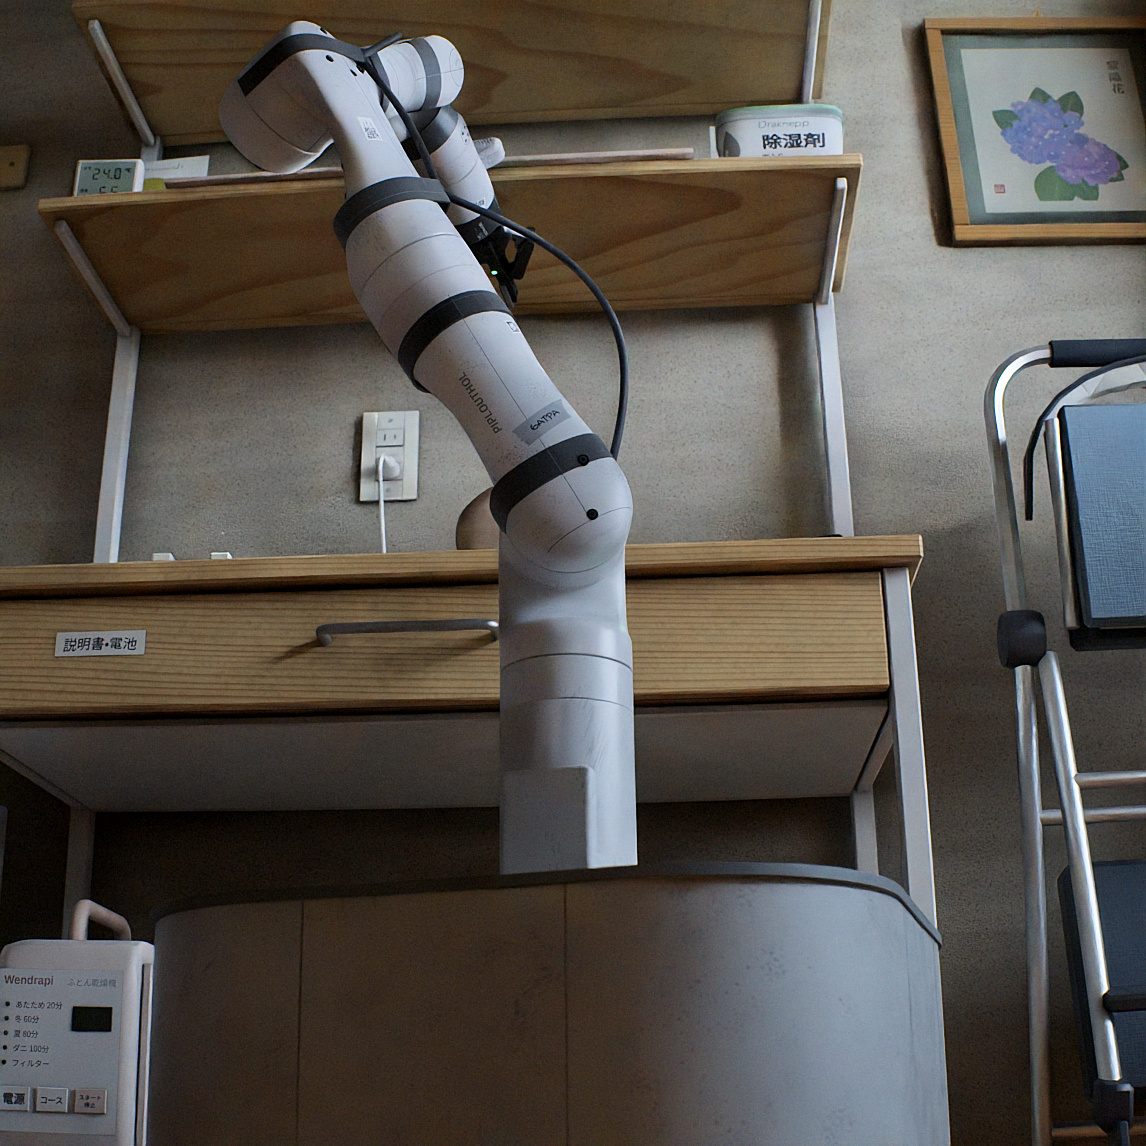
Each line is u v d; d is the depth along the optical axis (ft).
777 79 6.758
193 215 5.940
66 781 5.551
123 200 5.856
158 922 3.079
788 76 6.738
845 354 6.601
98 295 6.359
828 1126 2.556
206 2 6.228
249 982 2.821
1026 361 5.706
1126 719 5.972
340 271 6.341
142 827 6.070
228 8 6.268
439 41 4.968
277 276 6.364
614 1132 2.521
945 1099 3.359
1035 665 5.271
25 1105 4.567
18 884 6.017
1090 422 5.352
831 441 6.306
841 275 6.408
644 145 7.037
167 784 5.584
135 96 6.777
